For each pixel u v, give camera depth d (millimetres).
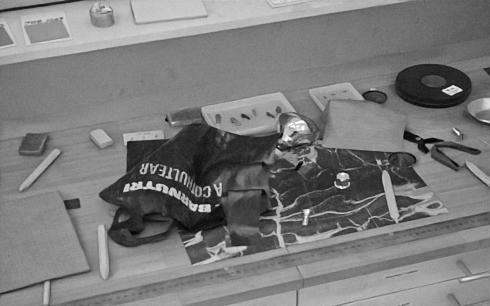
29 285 1181
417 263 1281
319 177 1364
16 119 1468
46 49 1198
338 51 1538
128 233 1222
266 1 1296
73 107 1461
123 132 1477
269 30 1455
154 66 1444
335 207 1305
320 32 1491
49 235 1256
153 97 1518
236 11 1274
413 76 1560
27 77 1386
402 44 1570
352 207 1305
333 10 1292
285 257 1221
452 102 1507
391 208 1286
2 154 1434
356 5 1298
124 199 1264
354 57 1560
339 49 1535
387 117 1430
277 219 1286
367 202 1313
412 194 1326
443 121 1483
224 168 1344
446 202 1311
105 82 1440
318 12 1287
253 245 1240
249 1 1299
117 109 1516
